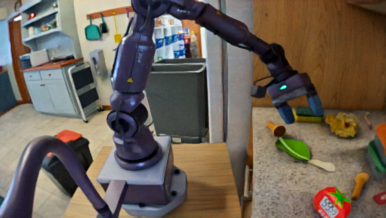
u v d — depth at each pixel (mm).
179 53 3248
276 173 417
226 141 917
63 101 2469
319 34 571
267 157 474
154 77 1538
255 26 614
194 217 506
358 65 575
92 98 2630
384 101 591
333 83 634
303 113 609
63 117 2719
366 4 356
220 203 549
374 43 510
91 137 2176
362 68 574
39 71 2345
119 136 472
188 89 1522
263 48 435
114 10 2106
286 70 430
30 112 2975
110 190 419
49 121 2611
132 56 381
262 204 341
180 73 1454
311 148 483
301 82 398
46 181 1449
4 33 2738
